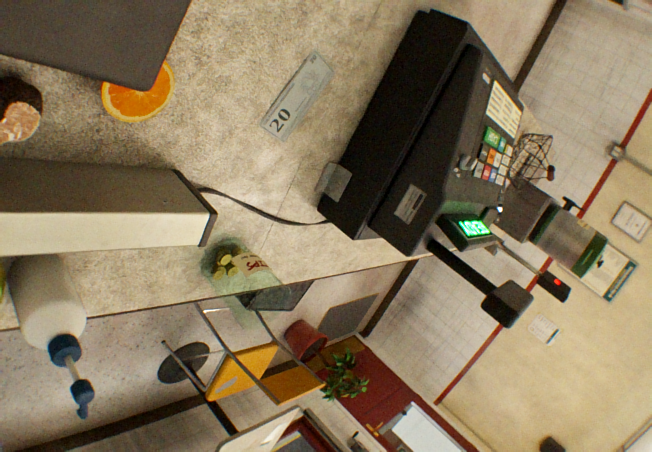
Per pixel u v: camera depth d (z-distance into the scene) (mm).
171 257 574
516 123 842
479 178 748
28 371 1607
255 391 3198
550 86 3396
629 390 2952
